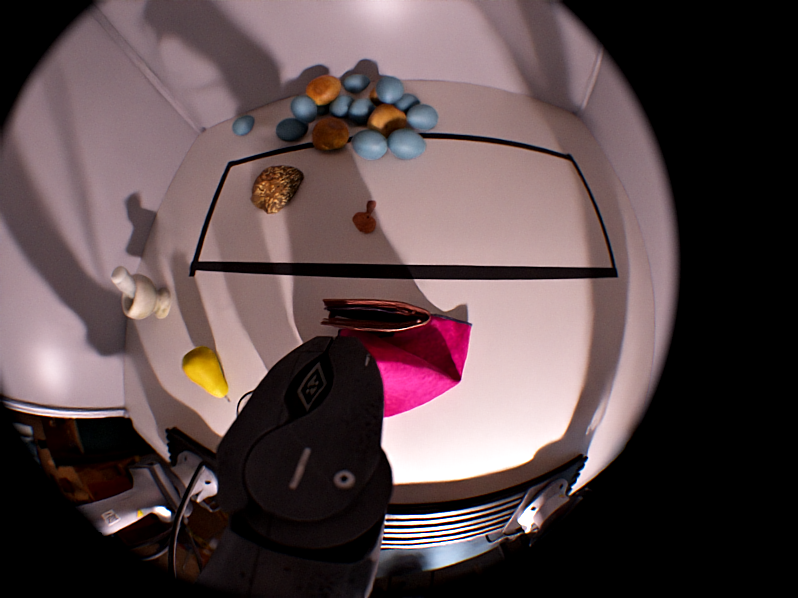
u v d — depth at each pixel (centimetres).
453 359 21.8
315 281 31.4
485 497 10.6
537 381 16.6
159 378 33.7
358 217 29.7
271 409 7.6
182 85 44.7
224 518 61.7
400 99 33.6
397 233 30.4
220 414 27.8
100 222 35.1
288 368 10.4
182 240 44.6
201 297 36.8
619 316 10.8
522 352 19.2
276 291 32.6
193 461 20.7
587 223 19.1
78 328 26.8
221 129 61.3
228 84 48.7
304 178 39.2
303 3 23.9
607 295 13.9
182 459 20.7
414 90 42.0
